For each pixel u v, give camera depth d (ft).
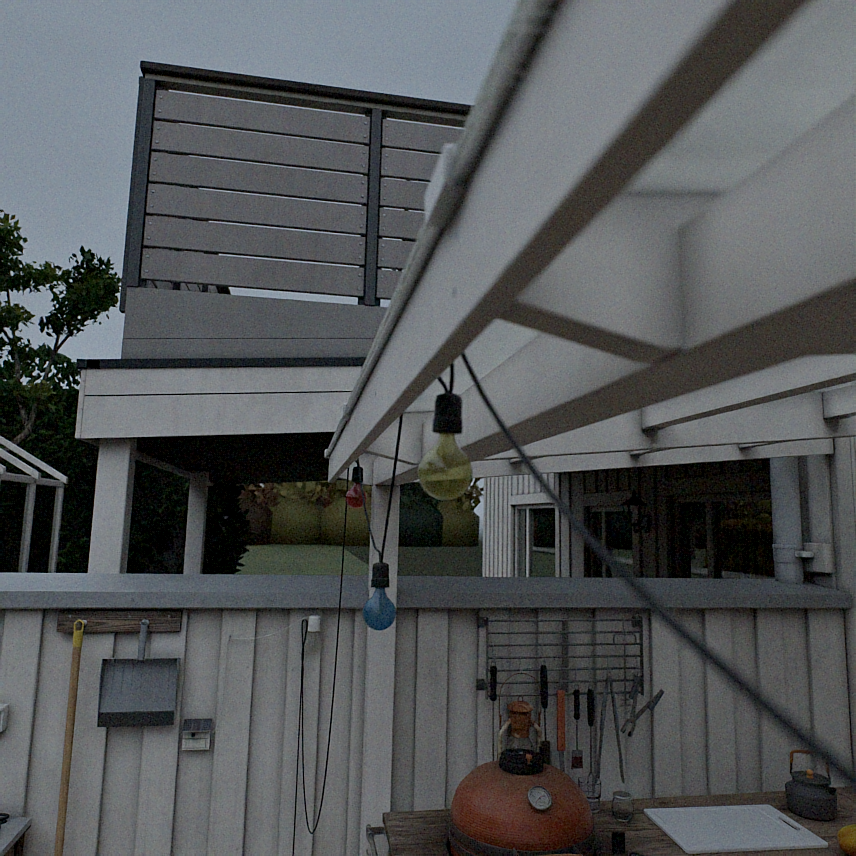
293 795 7.909
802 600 9.266
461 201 1.598
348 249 10.016
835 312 1.295
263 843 7.851
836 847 6.924
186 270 9.544
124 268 9.463
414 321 2.218
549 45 1.033
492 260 1.299
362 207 10.141
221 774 7.799
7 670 7.540
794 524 10.120
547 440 5.345
